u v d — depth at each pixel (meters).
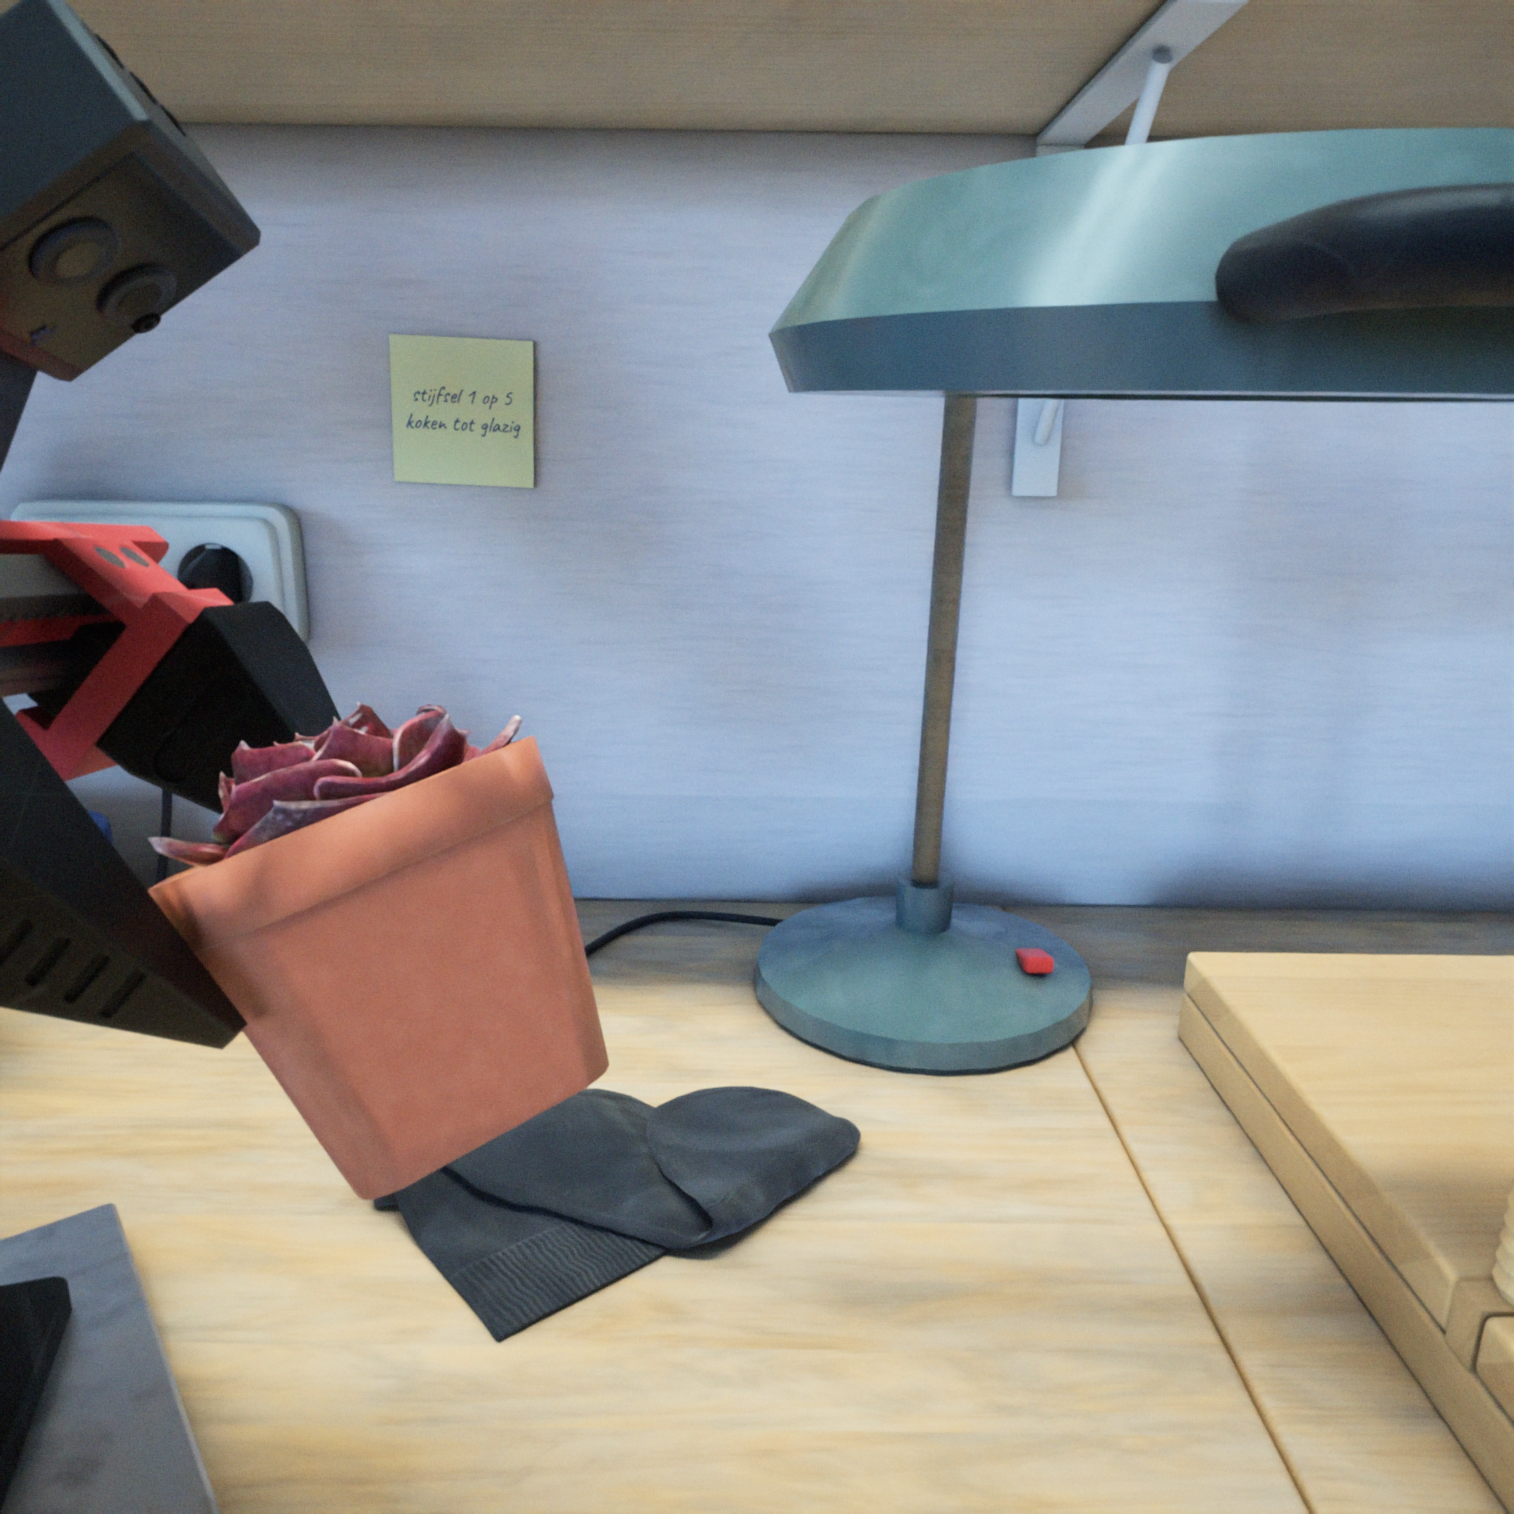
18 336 0.173
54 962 0.136
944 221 0.161
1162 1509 0.305
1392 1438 0.328
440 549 0.644
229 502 0.632
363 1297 0.376
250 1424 0.328
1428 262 0.101
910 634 0.656
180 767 0.211
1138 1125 0.475
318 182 0.594
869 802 0.683
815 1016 0.527
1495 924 0.675
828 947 0.576
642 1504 0.305
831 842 0.690
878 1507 0.305
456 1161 0.422
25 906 0.132
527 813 0.169
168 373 0.619
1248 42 0.442
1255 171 0.139
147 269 0.178
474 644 0.658
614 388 0.621
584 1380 0.344
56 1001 0.138
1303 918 0.680
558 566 0.646
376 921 0.160
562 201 0.596
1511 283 0.100
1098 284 0.142
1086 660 0.660
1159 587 0.649
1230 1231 0.412
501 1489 0.309
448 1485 0.310
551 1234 0.403
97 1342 0.336
